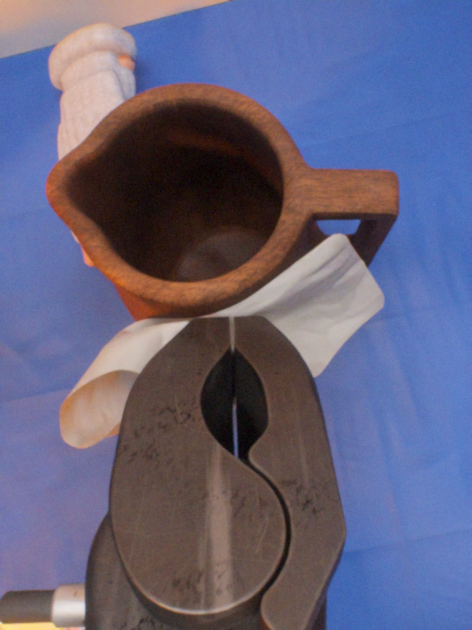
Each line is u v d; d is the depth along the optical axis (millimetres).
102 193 268
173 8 455
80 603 145
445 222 401
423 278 394
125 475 147
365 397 381
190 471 148
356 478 370
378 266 399
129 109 244
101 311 413
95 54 393
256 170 305
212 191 363
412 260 398
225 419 212
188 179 336
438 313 388
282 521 136
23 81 463
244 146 279
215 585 124
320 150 423
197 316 250
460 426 370
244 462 164
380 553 359
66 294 419
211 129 272
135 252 338
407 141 418
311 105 432
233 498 141
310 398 169
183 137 279
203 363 185
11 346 414
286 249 232
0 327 419
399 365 383
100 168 253
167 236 380
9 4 419
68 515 384
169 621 124
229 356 199
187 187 348
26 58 468
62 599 146
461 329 384
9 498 390
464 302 388
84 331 411
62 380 405
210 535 133
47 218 434
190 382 176
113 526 135
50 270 424
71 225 234
